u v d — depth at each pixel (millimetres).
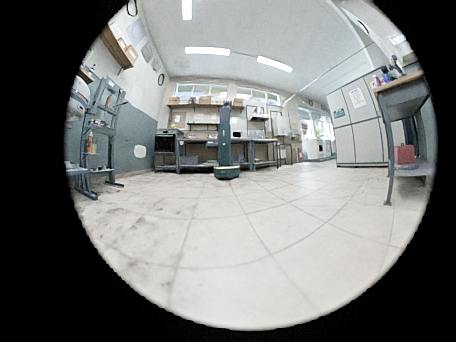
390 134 286
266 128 3596
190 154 2672
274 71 2977
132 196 541
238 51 2129
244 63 2612
